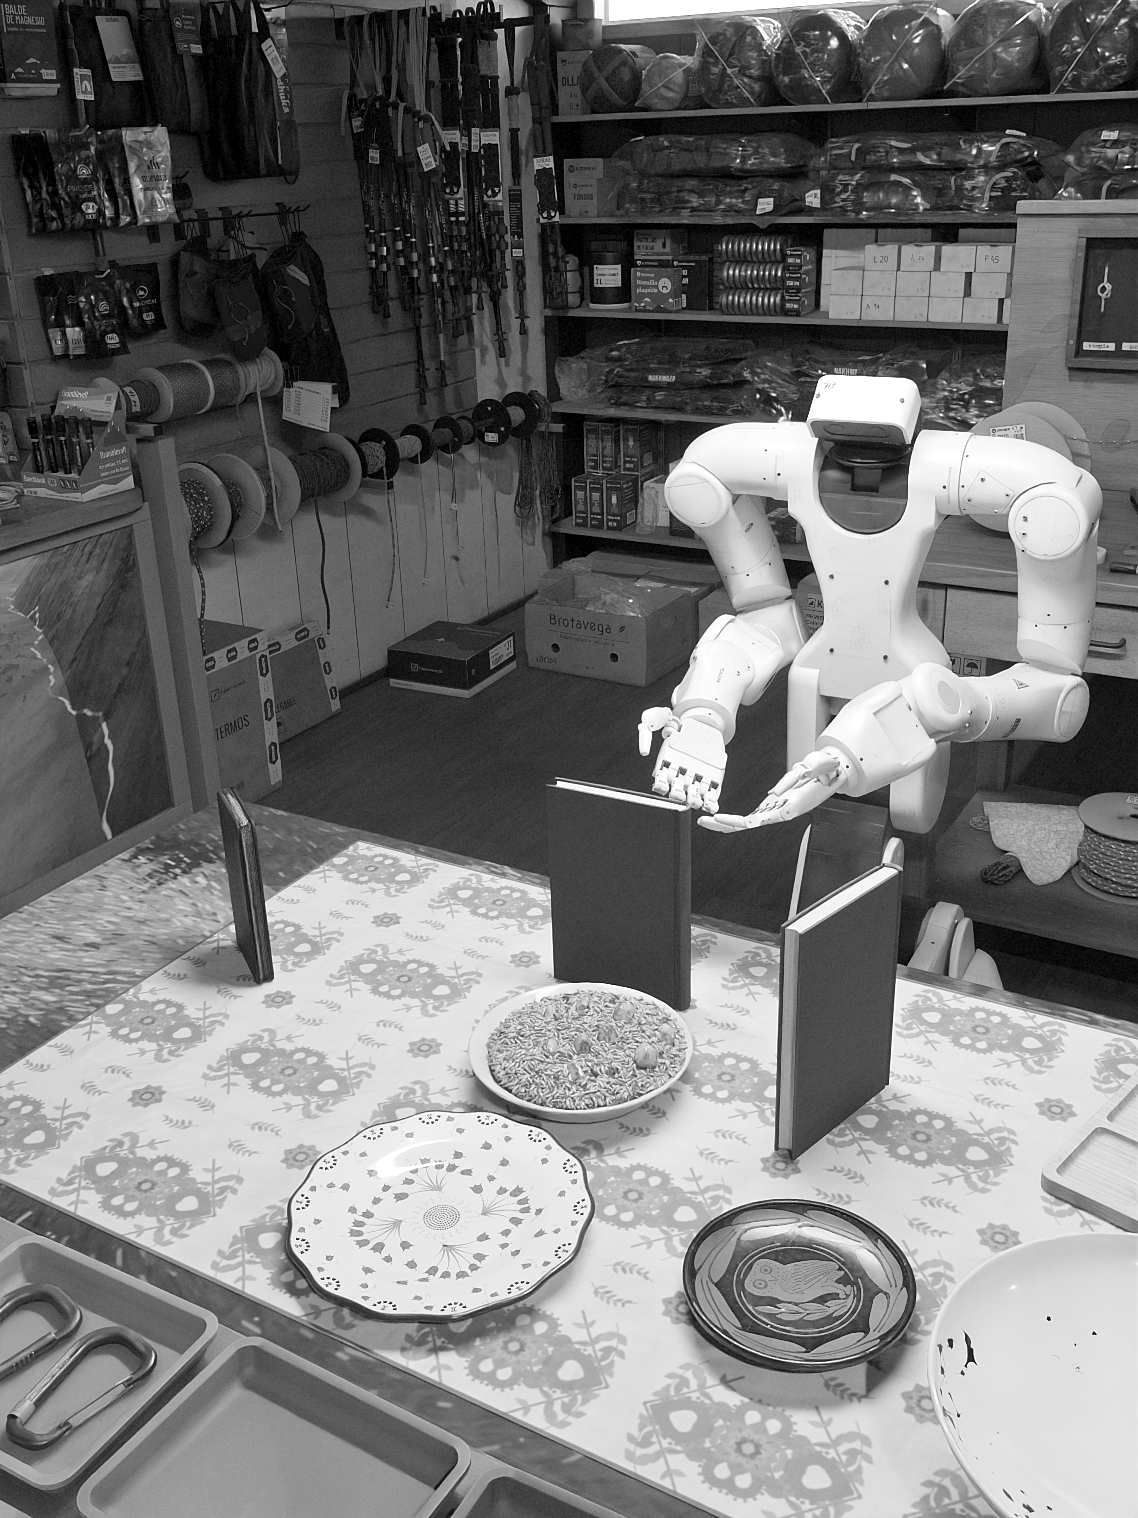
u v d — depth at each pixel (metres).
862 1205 1.252
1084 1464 0.928
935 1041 1.472
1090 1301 1.023
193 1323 0.925
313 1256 1.185
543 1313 1.149
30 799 3.270
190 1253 1.224
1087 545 1.751
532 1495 0.798
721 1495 0.990
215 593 4.060
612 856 1.506
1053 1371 0.985
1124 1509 0.898
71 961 1.675
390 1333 1.135
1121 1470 0.924
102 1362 0.914
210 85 3.644
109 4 3.391
